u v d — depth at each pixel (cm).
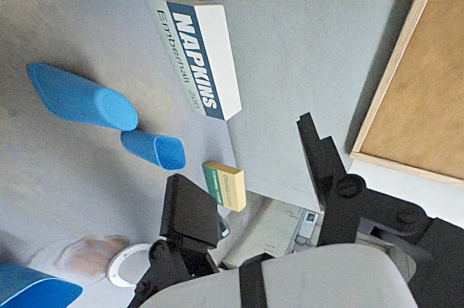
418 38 28.6
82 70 23.5
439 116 35.5
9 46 18.3
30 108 20.7
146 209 38.9
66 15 20.9
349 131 44.8
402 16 28.3
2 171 20.4
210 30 29.3
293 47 35.7
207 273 8.6
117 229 34.5
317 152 5.8
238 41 38.0
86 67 23.8
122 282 38.3
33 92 20.6
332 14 30.6
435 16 26.5
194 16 26.6
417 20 26.9
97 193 29.6
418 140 40.0
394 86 34.2
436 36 27.9
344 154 50.2
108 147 28.9
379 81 35.4
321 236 5.0
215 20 29.5
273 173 65.6
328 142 6.8
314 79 38.7
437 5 25.7
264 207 305.1
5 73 18.6
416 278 5.2
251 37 36.7
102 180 29.6
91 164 27.6
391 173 49.9
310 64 36.9
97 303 35.6
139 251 39.3
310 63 36.8
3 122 19.4
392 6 27.8
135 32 27.3
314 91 40.5
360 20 30.0
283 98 43.9
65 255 28.3
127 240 37.2
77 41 22.3
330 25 31.6
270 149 57.5
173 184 8.0
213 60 31.8
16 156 20.9
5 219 21.7
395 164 45.5
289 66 38.4
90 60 23.9
